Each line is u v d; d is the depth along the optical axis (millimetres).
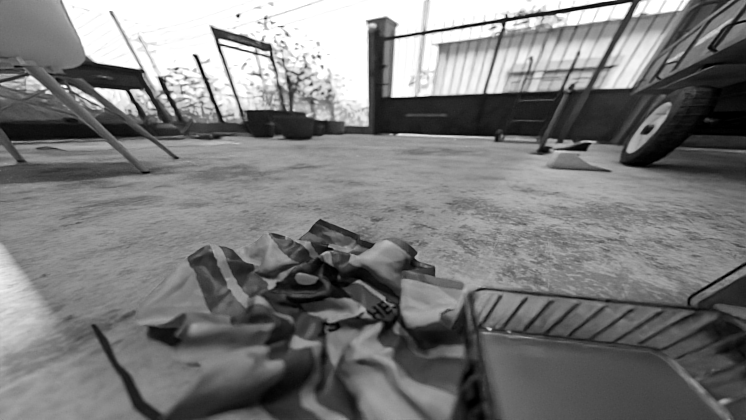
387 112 3879
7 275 242
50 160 921
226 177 698
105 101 786
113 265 263
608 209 487
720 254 315
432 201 514
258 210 439
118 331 181
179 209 435
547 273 265
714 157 1586
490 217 429
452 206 484
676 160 1368
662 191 644
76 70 1756
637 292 237
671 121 875
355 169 870
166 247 303
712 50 725
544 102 2878
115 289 226
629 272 271
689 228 399
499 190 618
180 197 504
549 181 739
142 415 129
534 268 274
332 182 665
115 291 223
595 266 281
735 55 775
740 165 1211
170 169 798
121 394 139
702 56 839
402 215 429
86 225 361
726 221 434
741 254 316
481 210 464
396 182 682
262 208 449
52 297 214
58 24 597
